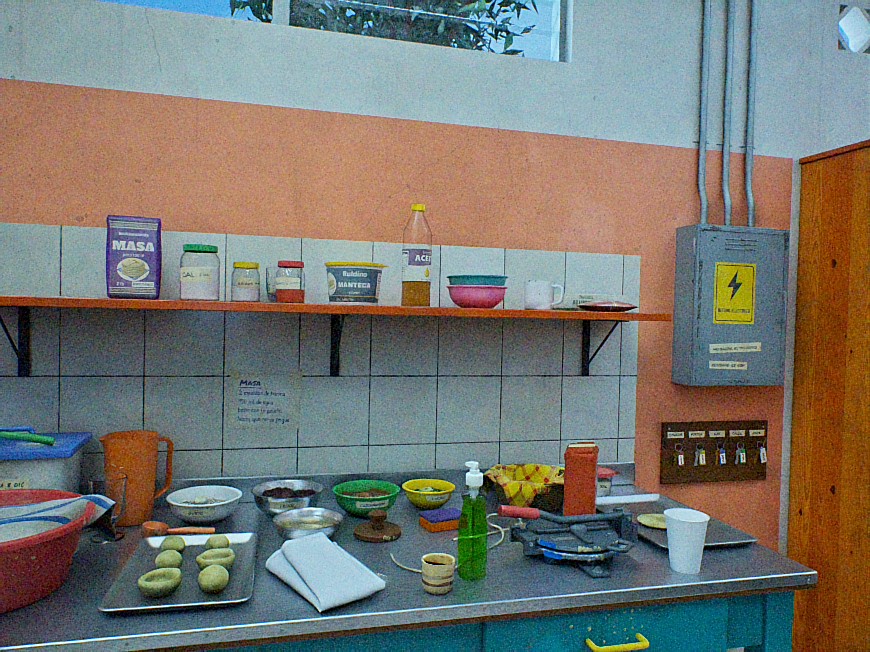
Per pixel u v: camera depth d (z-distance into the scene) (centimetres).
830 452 209.1
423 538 152.6
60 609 112.8
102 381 169.9
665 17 208.5
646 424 211.0
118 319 170.5
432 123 190.2
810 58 223.0
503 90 195.4
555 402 202.6
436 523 156.8
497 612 120.2
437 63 190.1
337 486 172.9
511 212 197.2
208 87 174.4
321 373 184.2
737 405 219.6
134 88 169.9
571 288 202.9
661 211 210.1
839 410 206.1
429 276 169.1
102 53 167.7
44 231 165.5
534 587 126.8
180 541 136.3
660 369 211.7
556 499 174.5
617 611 128.5
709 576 134.3
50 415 167.1
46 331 166.3
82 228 167.7
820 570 212.0
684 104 211.2
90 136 167.6
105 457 155.2
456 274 193.4
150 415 173.1
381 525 153.6
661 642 131.3
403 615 115.7
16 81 163.0
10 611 111.6
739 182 217.3
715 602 134.2
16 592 110.8
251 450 179.9
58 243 166.4
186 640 106.5
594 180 203.8
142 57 170.1
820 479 212.6
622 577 132.7
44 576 114.8
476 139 193.7
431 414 192.7
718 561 142.8
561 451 203.6
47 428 167.0
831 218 210.4
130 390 171.7
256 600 118.1
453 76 191.4
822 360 212.7
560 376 202.8
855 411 200.6
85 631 105.4
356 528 153.6
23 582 111.3
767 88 219.0
